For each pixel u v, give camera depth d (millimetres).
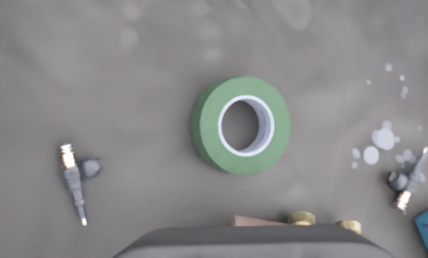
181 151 409
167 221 406
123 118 395
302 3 437
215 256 88
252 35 425
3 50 370
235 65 421
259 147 408
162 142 404
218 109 396
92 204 389
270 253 88
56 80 380
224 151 397
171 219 407
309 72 440
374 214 461
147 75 400
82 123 386
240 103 422
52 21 379
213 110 394
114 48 392
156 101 402
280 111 410
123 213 396
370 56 457
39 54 377
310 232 101
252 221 370
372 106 458
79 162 386
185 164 410
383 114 462
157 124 403
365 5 455
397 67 465
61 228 383
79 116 386
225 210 420
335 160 448
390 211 465
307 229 106
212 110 394
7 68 371
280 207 434
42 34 377
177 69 407
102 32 390
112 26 392
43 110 378
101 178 391
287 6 433
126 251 89
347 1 450
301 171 439
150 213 402
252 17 424
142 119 399
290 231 103
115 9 392
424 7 473
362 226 457
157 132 403
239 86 400
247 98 403
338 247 88
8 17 370
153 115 402
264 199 430
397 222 468
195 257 88
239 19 421
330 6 445
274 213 432
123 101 395
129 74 396
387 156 464
